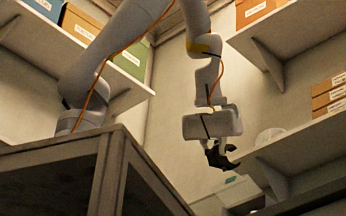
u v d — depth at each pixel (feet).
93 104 5.036
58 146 3.896
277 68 8.866
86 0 10.657
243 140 8.745
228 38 8.739
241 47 8.843
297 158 7.537
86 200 4.401
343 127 7.092
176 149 9.594
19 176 3.952
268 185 7.970
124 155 3.780
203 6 5.874
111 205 3.498
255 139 8.602
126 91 9.522
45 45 8.844
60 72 9.249
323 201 4.788
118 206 3.570
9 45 8.849
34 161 3.883
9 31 8.651
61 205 4.452
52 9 8.814
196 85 6.137
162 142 9.912
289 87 8.707
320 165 7.641
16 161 3.933
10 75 8.750
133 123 10.254
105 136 3.813
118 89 9.515
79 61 5.045
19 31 8.650
